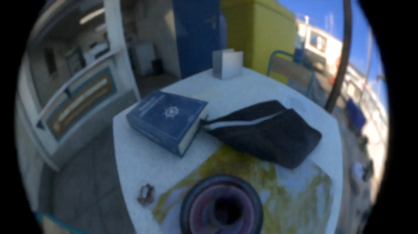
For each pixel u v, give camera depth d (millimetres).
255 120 250
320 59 3052
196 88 393
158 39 2401
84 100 966
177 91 388
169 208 138
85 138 1124
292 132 206
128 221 588
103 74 1085
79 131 1008
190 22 1319
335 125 202
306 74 507
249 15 697
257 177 162
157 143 225
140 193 154
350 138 708
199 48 1484
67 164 822
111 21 838
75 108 867
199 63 1640
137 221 118
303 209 98
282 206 117
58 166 646
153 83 2399
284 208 113
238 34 960
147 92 2102
